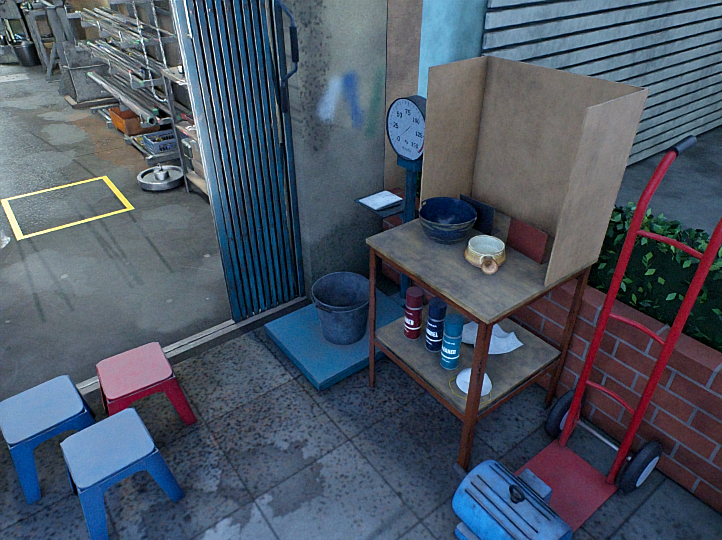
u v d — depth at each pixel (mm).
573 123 1588
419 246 1745
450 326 1739
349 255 2662
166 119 4132
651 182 1350
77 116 5237
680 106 4208
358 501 1750
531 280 1576
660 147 4289
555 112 1623
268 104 2129
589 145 1328
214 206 2154
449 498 1758
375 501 1750
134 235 3248
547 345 1956
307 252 2511
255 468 1857
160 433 1987
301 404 2102
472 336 1992
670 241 1364
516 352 1925
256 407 2090
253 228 2322
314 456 1897
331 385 2159
